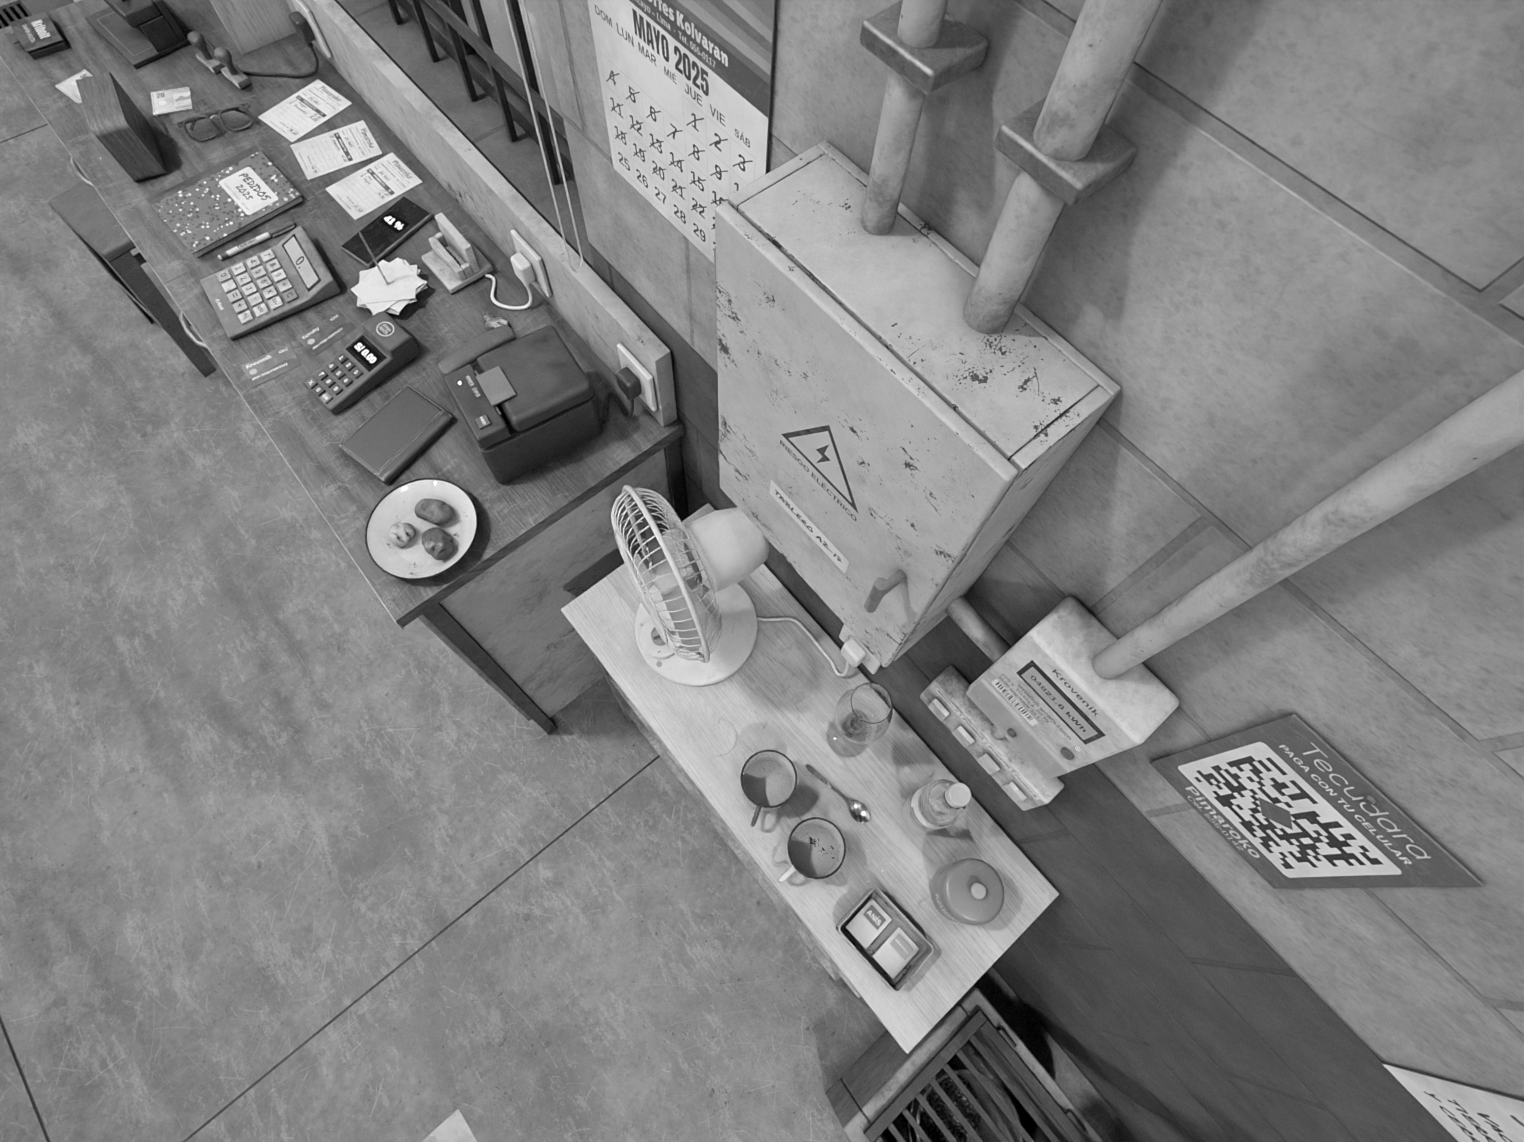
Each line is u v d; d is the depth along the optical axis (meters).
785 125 0.628
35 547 2.221
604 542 1.450
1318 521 0.409
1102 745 0.691
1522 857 0.486
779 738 1.257
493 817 1.963
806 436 0.673
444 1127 1.706
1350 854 0.601
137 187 1.447
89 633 2.126
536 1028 1.784
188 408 2.414
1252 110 0.359
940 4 0.415
